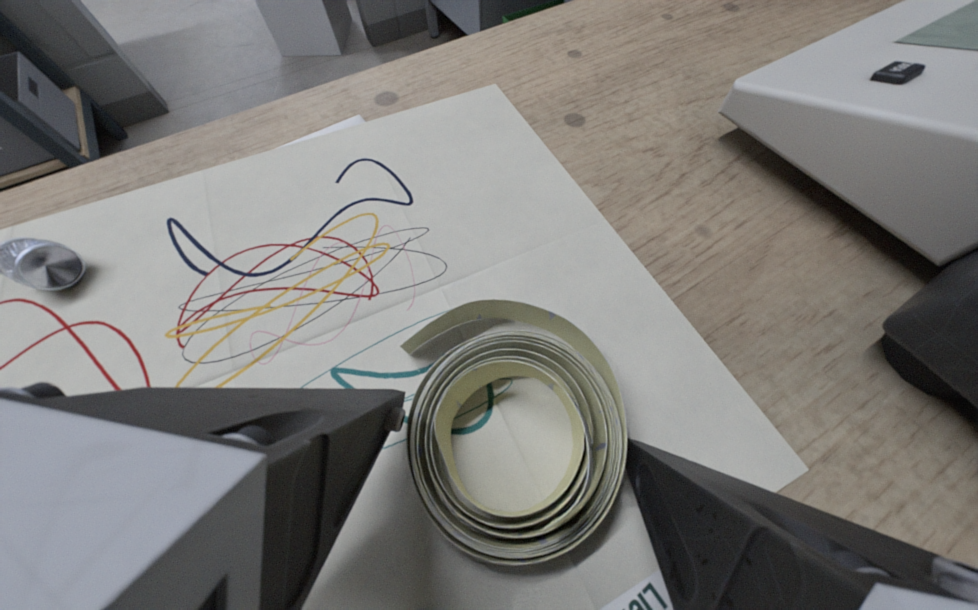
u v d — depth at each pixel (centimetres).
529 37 21.0
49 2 120.0
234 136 17.0
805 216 14.7
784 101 13.4
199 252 13.9
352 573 9.2
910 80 12.4
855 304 12.8
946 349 9.7
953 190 10.9
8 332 12.3
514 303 11.3
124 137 150.5
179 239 14.1
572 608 8.9
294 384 11.5
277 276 13.3
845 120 12.2
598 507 8.6
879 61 13.7
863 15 22.1
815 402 11.2
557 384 9.4
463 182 15.5
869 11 22.3
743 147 16.6
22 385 11.5
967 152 10.3
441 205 14.9
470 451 10.5
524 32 21.2
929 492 10.1
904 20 16.0
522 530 9.4
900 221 12.2
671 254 13.8
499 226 14.4
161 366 11.7
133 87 146.5
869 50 14.5
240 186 15.5
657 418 10.9
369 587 9.1
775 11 22.3
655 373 11.6
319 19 165.6
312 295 13.0
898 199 12.0
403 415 9.1
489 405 11.1
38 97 109.8
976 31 14.0
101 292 13.0
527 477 10.2
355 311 12.7
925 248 12.0
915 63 12.5
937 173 11.0
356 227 14.4
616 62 19.8
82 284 13.2
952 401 11.2
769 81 14.1
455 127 17.2
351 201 15.0
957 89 11.5
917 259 13.7
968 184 10.6
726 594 5.6
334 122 17.5
